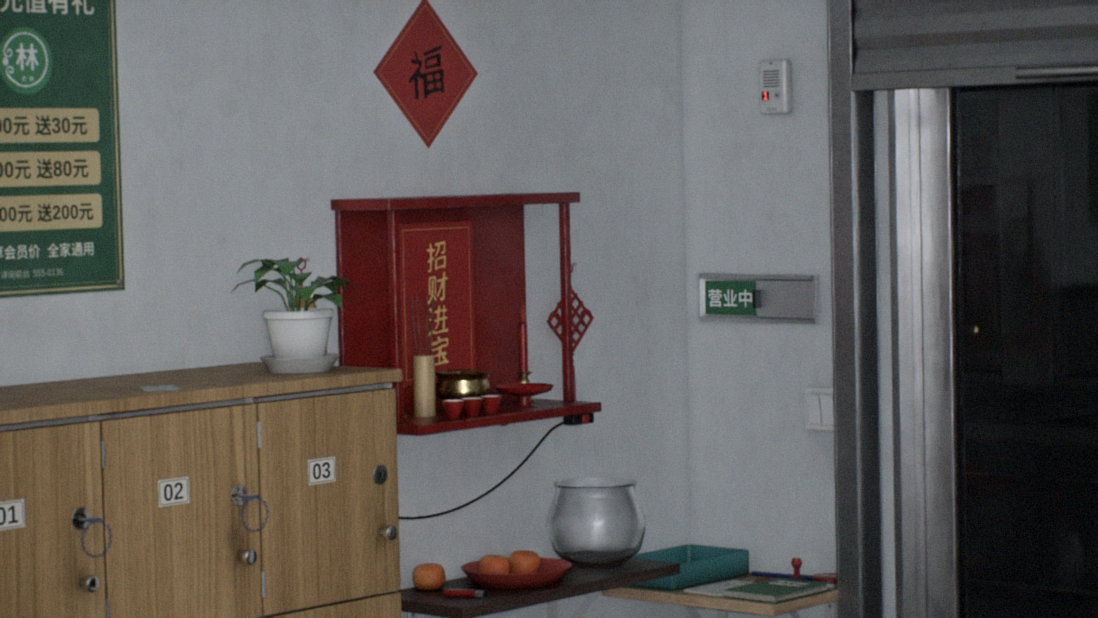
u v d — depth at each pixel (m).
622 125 5.368
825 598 5.187
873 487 5.243
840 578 5.212
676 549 5.512
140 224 4.424
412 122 4.907
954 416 5.201
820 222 5.301
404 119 4.892
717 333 5.489
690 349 5.538
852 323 5.158
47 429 3.833
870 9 5.109
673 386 5.510
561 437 5.244
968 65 4.964
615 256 5.359
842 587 5.210
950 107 5.168
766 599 5.091
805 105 5.308
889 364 5.211
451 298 4.976
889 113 5.177
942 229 5.187
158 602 3.997
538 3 5.167
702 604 5.172
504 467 5.119
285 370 4.334
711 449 5.517
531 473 5.179
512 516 5.139
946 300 5.190
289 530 4.197
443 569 4.890
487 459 5.082
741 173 5.424
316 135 4.725
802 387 5.353
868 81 5.093
